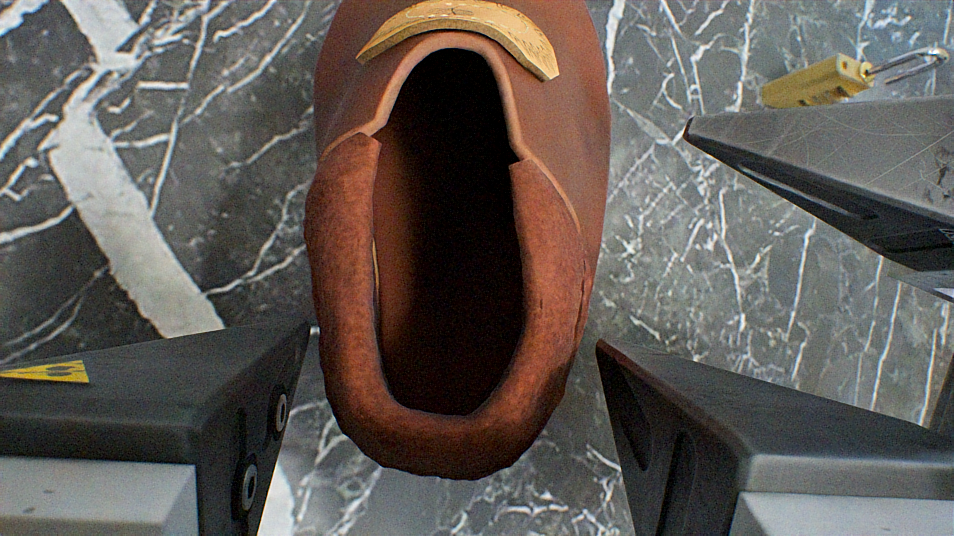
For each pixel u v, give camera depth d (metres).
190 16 0.269
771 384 0.097
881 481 0.068
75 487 0.059
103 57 0.253
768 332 0.395
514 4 0.152
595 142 0.158
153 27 0.262
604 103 0.166
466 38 0.107
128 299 0.248
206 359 0.085
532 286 0.105
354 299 0.103
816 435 0.072
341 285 0.104
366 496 0.279
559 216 0.112
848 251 0.436
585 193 0.140
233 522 0.082
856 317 0.433
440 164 0.164
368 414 0.099
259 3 0.282
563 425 0.326
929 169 0.112
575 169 0.135
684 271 0.371
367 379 0.100
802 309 0.410
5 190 0.234
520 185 0.110
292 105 0.283
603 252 0.348
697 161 0.384
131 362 0.081
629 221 0.357
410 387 0.149
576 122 0.148
